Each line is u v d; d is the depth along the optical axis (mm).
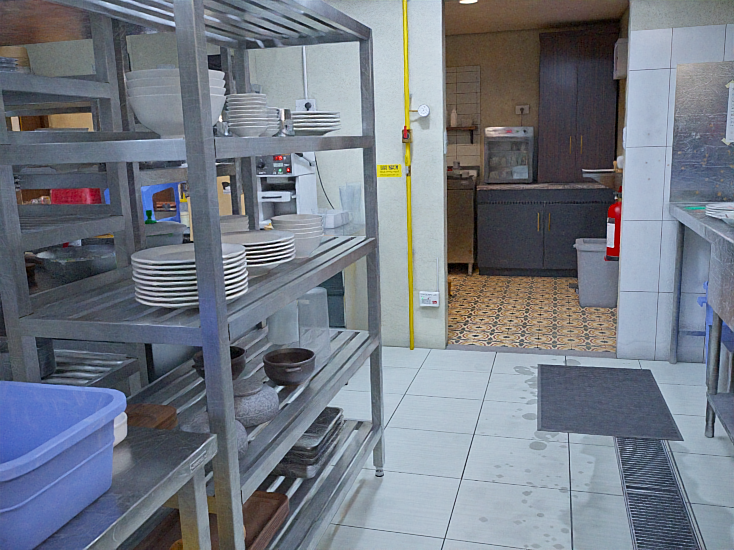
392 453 2781
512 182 6158
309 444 2250
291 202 3966
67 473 974
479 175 6595
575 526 2222
